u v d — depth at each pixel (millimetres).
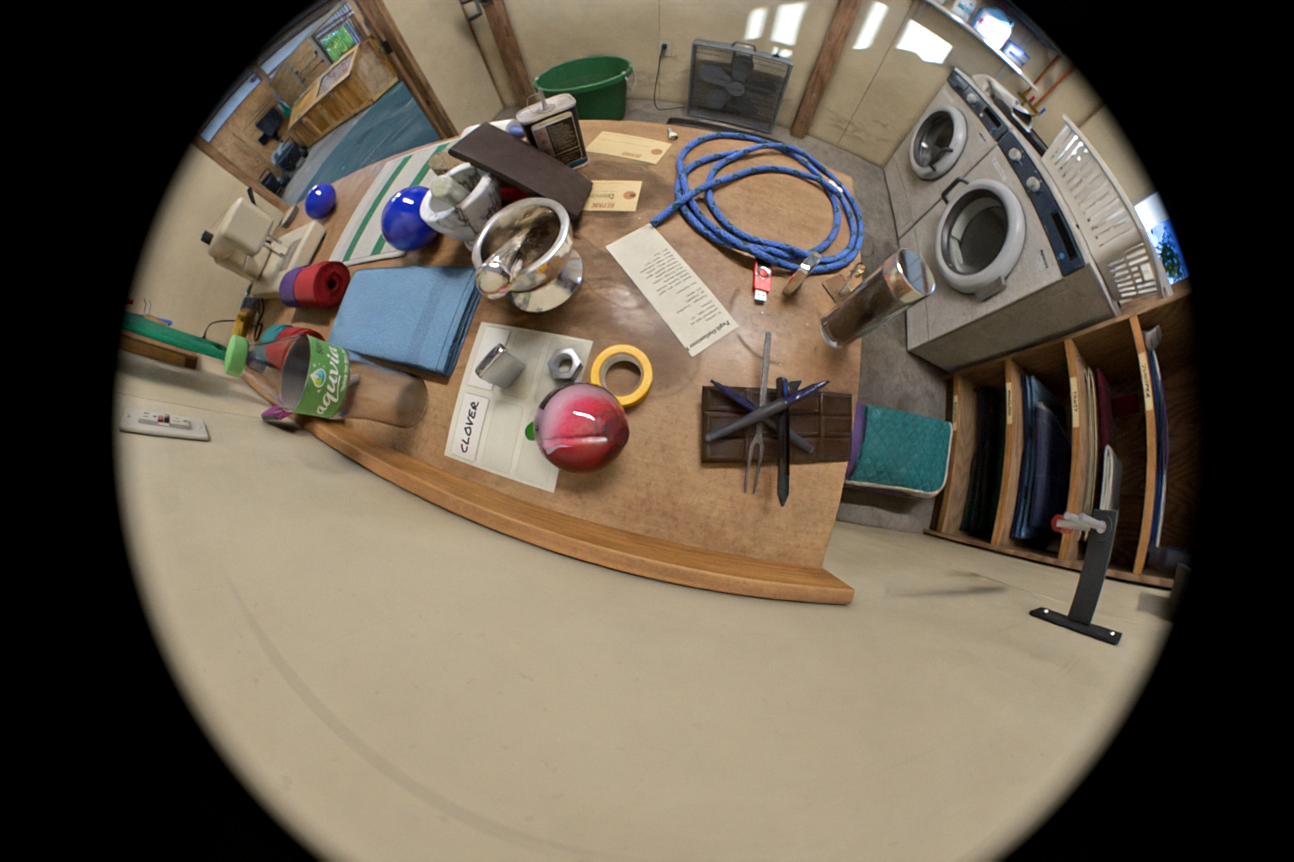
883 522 1077
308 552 82
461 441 302
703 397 290
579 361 296
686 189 317
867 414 863
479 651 94
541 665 100
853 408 308
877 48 466
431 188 179
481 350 311
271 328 254
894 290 187
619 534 277
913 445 848
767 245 307
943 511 976
